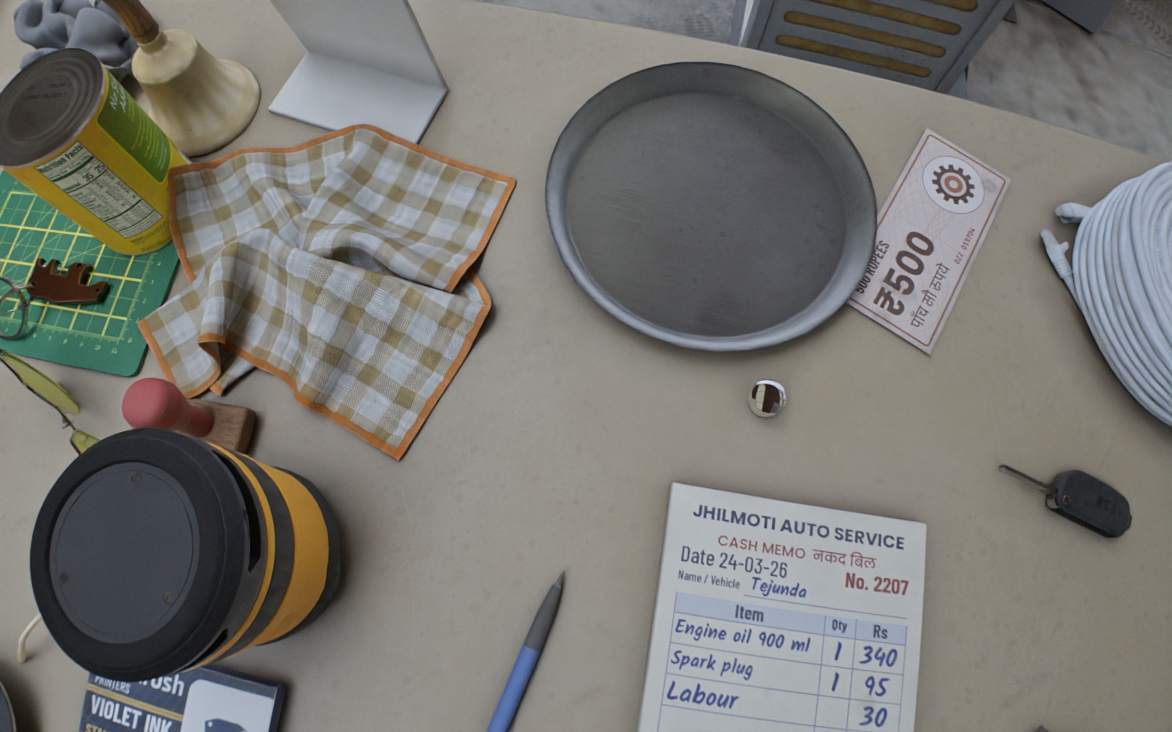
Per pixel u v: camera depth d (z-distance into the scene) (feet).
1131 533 1.028
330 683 0.954
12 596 0.978
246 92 1.286
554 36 1.371
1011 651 0.969
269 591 0.741
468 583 1.007
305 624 0.933
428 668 0.965
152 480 0.686
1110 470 1.066
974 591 1.002
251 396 1.104
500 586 1.006
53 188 0.936
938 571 1.014
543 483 1.059
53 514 0.666
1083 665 0.957
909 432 1.090
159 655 0.621
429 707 0.946
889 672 0.931
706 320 1.149
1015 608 0.992
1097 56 5.216
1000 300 1.174
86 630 0.632
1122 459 1.073
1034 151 1.291
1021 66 5.126
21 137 0.884
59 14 1.221
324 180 1.198
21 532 1.016
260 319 1.130
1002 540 1.029
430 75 1.265
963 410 1.103
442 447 1.078
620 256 1.190
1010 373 1.126
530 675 0.950
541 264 1.190
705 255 1.191
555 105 1.309
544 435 1.085
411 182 1.241
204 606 0.638
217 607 0.648
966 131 1.303
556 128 1.290
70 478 0.680
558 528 1.036
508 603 0.998
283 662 0.963
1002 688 0.950
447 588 1.004
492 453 1.075
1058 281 1.189
